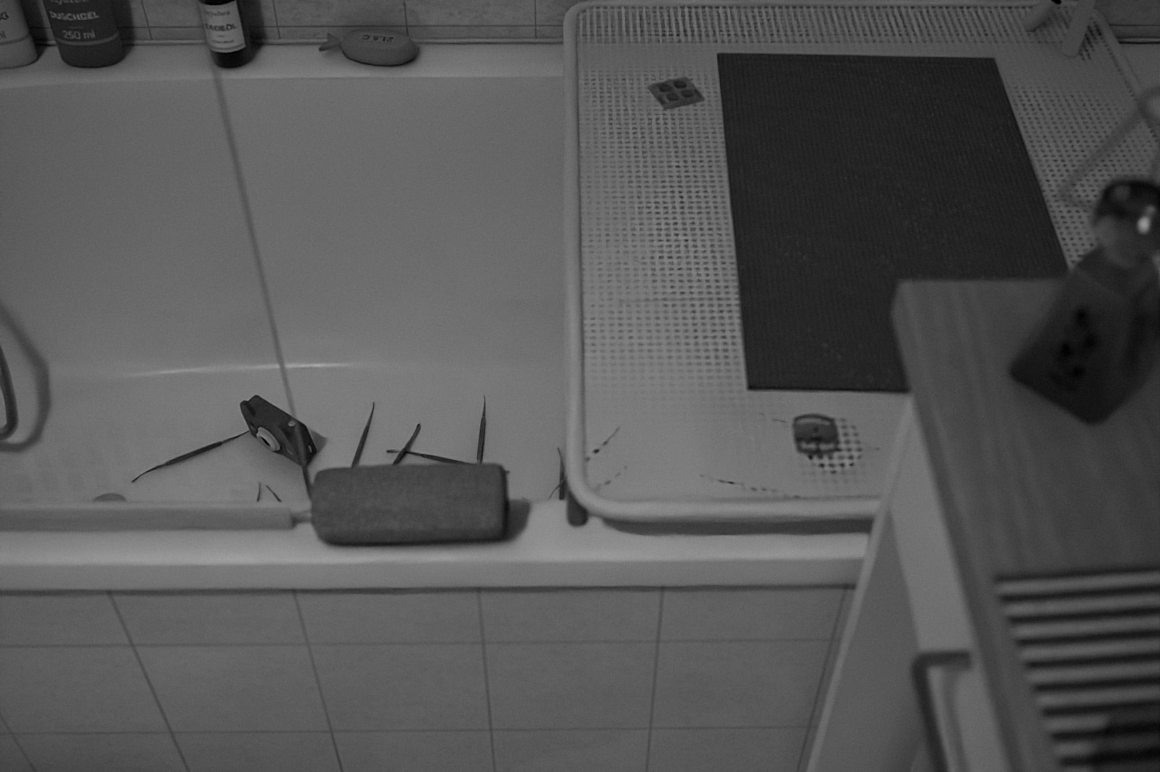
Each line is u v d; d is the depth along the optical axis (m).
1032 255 1.194
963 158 1.295
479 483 1.001
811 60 1.414
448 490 0.999
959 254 1.194
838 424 1.056
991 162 1.290
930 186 1.263
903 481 0.869
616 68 1.409
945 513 0.684
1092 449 0.686
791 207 1.240
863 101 1.361
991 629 0.611
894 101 1.362
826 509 0.992
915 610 0.841
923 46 1.443
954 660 0.722
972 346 0.738
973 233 1.215
